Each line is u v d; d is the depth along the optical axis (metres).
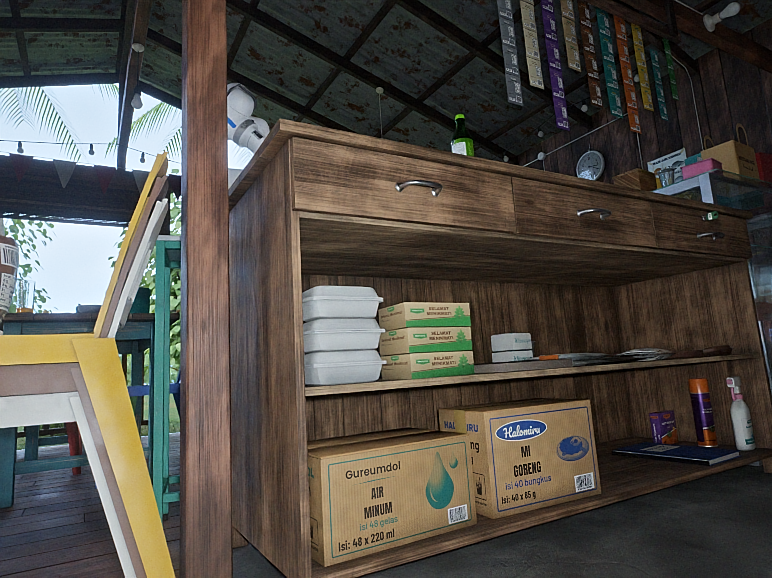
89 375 0.832
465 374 1.182
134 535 0.805
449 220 1.165
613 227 1.466
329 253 1.322
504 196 1.267
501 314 1.959
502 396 1.891
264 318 1.121
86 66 4.714
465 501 1.136
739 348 1.862
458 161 1.194
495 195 1.252
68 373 0.826
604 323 2.253
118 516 0.805
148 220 0.997
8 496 1.961
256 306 1.178
